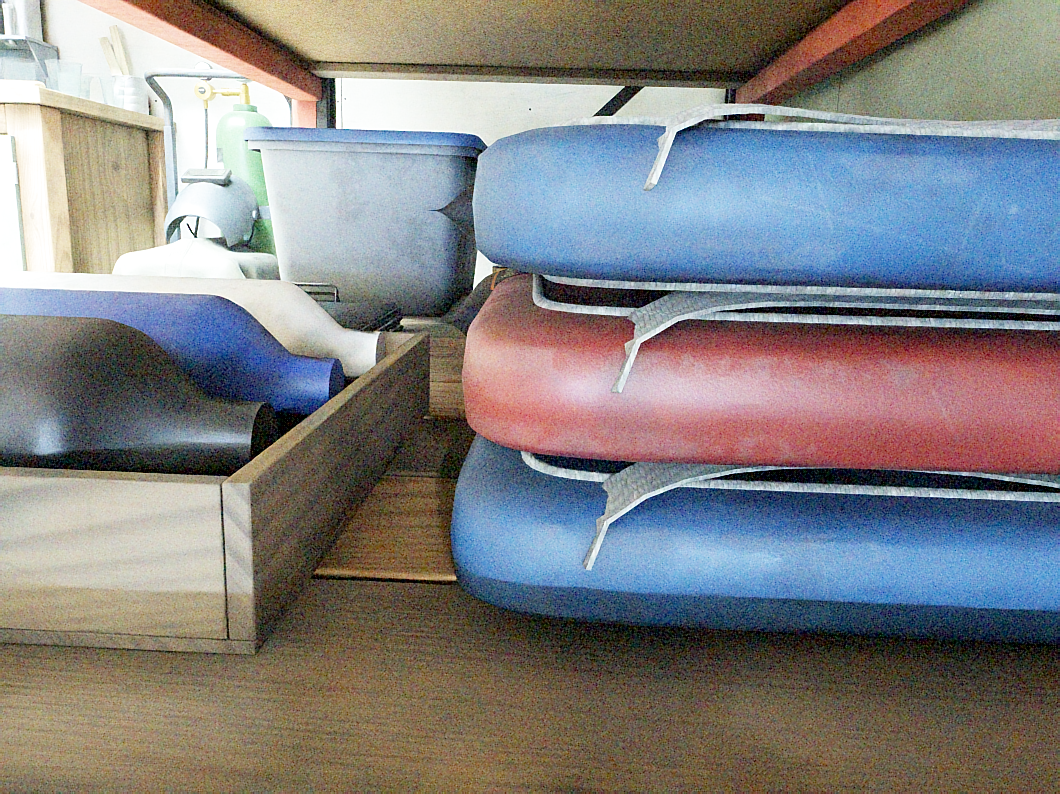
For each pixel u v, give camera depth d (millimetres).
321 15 1353
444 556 412
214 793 240
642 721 281
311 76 1788
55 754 254
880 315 345
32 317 380
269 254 2414
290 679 299
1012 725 286
